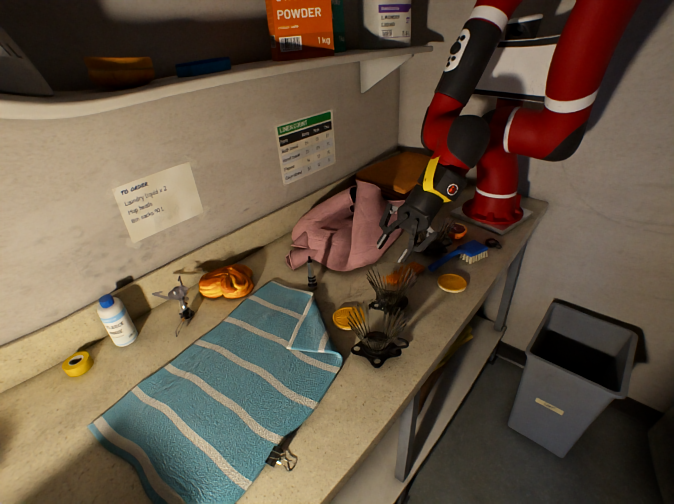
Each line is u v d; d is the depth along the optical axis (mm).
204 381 725
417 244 1130
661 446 1329
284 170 1173
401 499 1220
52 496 569
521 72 962
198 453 590
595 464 1347
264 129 1062
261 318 876
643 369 1375
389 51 991
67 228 735
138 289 894
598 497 1274
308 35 835
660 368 1342
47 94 534
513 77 984
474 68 777
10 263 686
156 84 615
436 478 1328
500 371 1737
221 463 574
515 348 1734
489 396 1622
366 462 1203
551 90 804
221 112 937
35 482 591
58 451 620
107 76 591
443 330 806
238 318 884
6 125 632
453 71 790
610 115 1084
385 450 1235
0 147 634
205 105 896
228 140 981
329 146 1305
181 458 582
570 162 1212
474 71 781
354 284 975
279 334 827
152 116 802
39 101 464
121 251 848
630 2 683
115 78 594
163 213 903
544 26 1093
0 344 724
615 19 690
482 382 1693
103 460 593
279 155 1136
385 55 983
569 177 1236
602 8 676
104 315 770
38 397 720
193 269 1004
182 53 803
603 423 1468
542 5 1080
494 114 987
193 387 713
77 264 773
